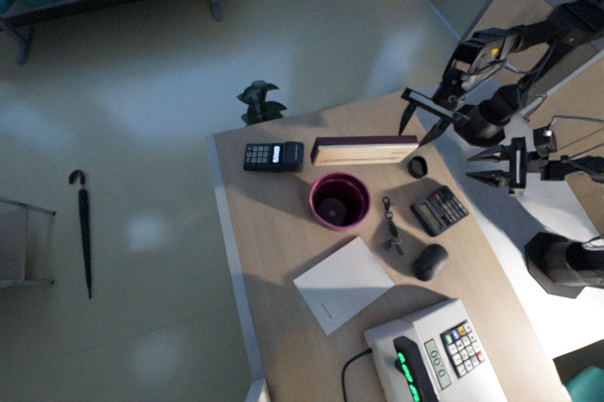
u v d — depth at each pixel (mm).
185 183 1443
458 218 584
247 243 575
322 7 2082
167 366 1100
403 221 599
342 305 522
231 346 1135
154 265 1267
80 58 1830
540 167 467
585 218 717
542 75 579
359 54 1866
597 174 393
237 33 1940
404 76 1787
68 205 1383
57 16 2011
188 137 1563
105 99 1677
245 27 1969
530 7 1124
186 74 1767
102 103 1663
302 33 1948
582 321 608
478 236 587
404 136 523
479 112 760
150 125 1596
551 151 413
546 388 468
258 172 644
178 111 1640
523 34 398
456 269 557
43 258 1270
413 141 522
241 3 2091
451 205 600
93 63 1809
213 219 1364
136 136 1563
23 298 1194
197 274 1254
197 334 1152
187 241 1316
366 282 540
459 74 424
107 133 1570
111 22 1992
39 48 1877
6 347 1110
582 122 1022
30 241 1302
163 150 1525
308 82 1749
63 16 2026
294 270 553
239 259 562
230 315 1185
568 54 513
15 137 1556
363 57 1854
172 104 1662
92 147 1530
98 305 1191
